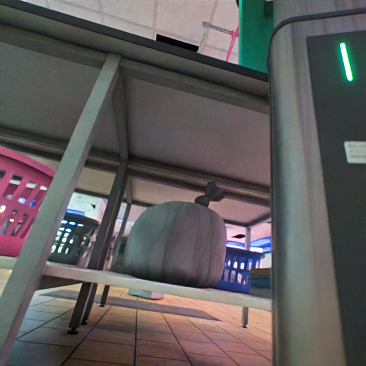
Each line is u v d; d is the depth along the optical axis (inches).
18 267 16.13
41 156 52.03
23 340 29.07
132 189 68.16
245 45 28.10
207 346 40.49
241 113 32.03
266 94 28.29
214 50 103.97
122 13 95.41
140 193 70.37
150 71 26.16
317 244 9.64
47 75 31.11
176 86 27.15
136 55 26.10
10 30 24.48
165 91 30.48
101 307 62.20
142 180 60.47
